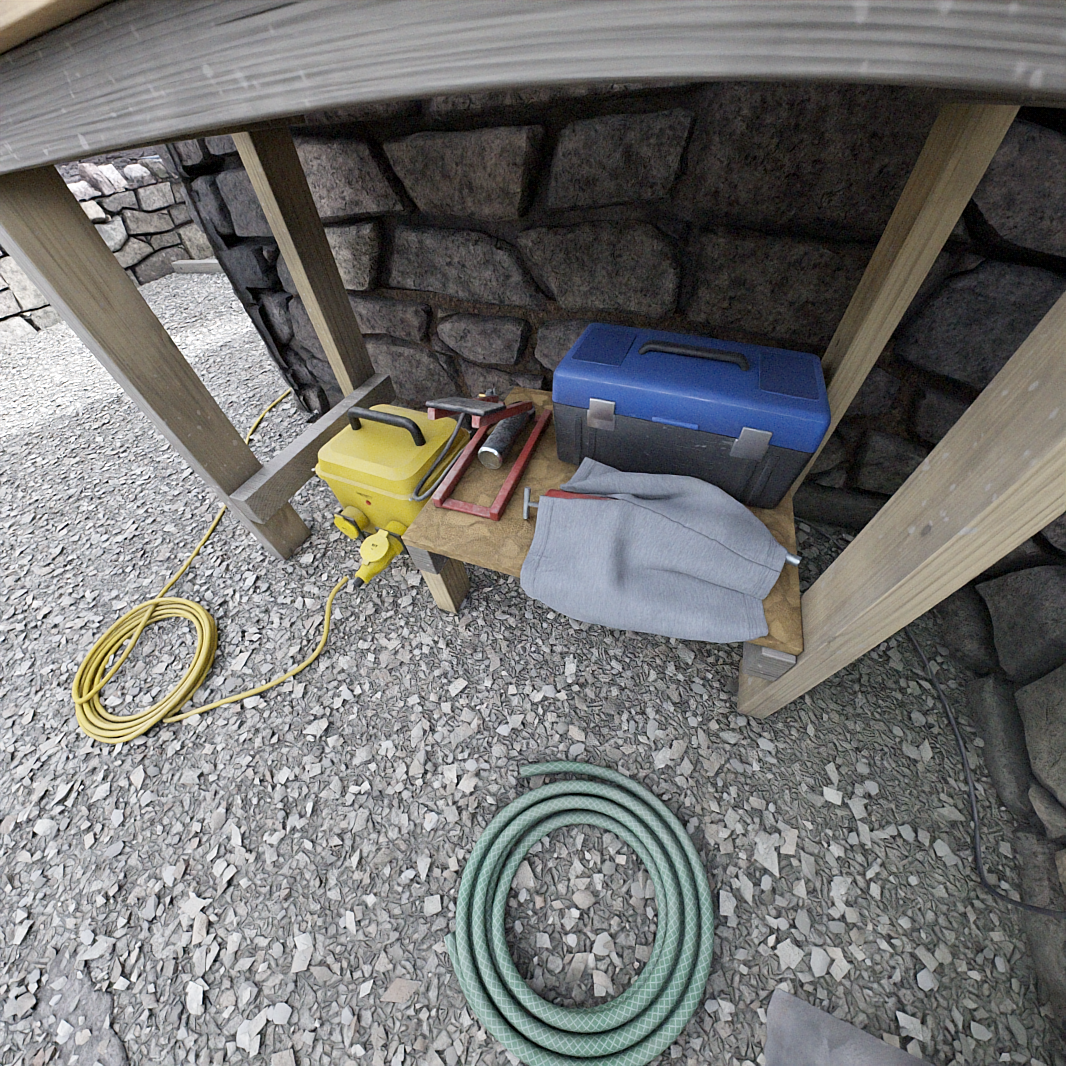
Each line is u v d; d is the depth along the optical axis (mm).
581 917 483
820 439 498
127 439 1281
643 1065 389
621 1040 385
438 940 472
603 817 541
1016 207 458
